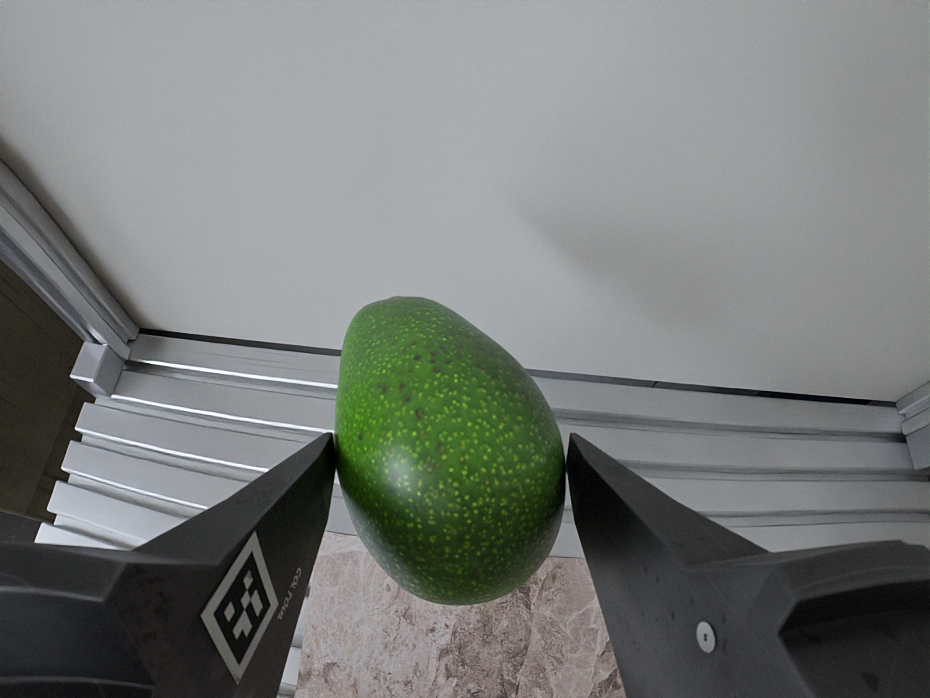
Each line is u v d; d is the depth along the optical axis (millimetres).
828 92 141
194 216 237
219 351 342
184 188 219
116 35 146
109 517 277
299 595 97
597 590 102
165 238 254
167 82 166
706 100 157
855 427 321
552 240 232
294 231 243
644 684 78
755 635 50
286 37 152
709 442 317
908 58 126
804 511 291
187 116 182
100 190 220
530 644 253
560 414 333
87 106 174
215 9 140
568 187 204
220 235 249
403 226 234
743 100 153
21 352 647
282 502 90
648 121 170
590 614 261
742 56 138
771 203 192
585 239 229
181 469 298
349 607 261
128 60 156
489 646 252
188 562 63
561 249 237
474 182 207
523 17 141
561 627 258
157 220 241
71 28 144
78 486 286
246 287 290
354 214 230
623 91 161
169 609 54
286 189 218
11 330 623
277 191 220
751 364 307
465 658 249
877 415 326
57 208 233
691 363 314
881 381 306
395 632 255
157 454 314
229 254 263
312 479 104
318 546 108
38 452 696
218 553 70
